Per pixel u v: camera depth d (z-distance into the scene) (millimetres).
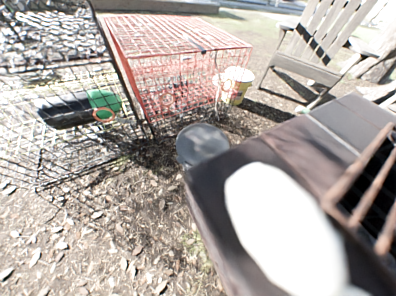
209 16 3467
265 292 135
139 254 499
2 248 452
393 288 135
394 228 170
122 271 464
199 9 3552
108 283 441
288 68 1063
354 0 989
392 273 136
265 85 1452
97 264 466
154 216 584
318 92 1537
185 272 485
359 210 181
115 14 2524
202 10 3606
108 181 647
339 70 2183
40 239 483
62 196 579
